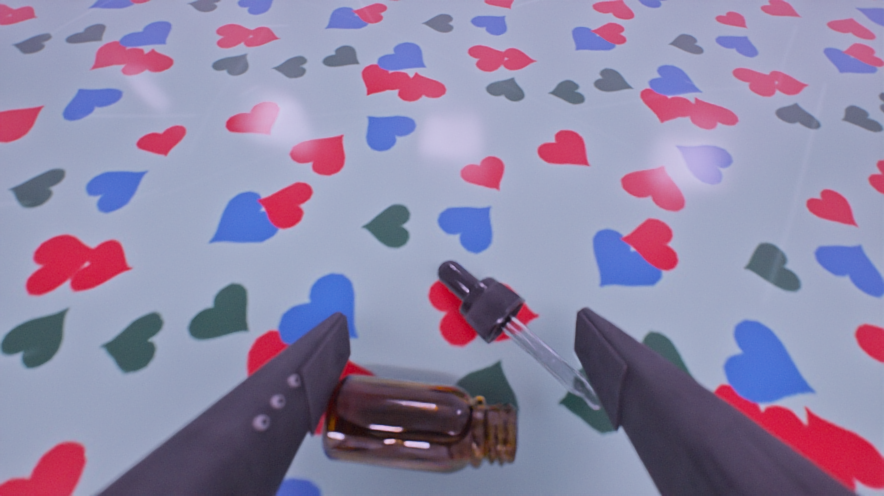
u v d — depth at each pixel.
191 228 0.156
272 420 0.075
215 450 0.062
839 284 0.149
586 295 0.144
